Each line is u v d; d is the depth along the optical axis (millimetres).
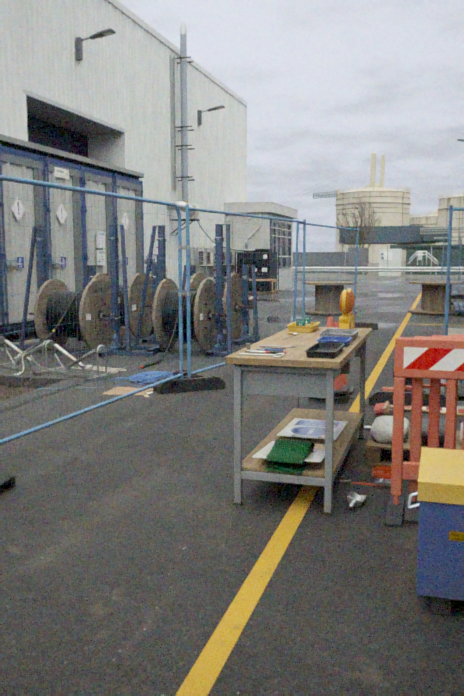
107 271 14820
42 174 12220
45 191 12334
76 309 10080
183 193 22667
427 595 2759
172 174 22349
